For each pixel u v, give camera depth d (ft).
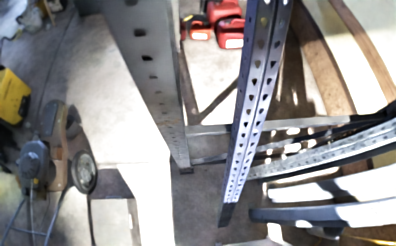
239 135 2.028
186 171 5.023
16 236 3.818
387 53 3.327
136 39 0.781
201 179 5.088
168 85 1.158
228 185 2.820
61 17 7.388
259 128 1.984
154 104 1.370
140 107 5.778
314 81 6.522
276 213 3.713
